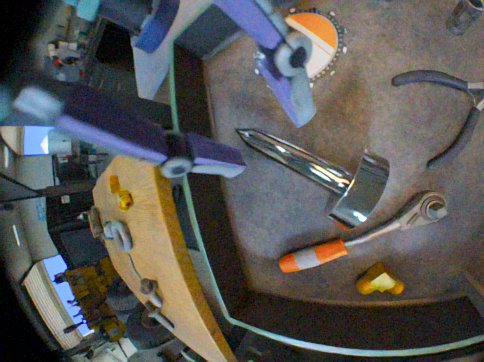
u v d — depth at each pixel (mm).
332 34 122
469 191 85
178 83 160
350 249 139
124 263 349
